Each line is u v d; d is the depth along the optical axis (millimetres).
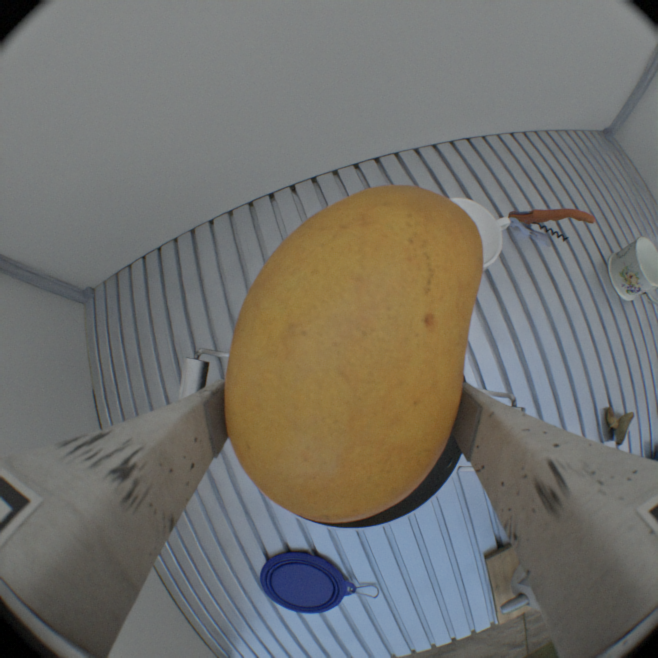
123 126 228
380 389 64
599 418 346
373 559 360
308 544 366
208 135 305
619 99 301
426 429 70
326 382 63
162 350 437
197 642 313
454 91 334
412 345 64
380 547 353
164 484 53
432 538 347
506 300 396
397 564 345
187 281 453
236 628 336
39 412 295
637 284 318
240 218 463
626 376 348
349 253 64
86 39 95
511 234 418
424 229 65
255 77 248
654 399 328
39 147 170
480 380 391
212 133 305
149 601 300
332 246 65
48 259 337
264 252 459
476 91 335
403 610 324
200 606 349
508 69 285
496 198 425
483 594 313
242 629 334
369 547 356
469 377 384
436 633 304
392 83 307
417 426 69
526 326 386
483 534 338
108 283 476
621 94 282
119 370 441
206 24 158
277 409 66
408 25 213
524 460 51
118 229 381
